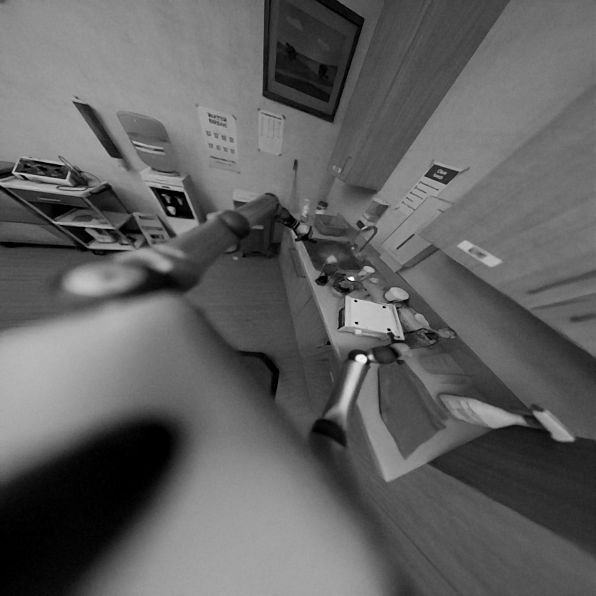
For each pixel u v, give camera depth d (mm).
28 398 85
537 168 341
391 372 622
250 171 1560
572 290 309
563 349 483
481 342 659
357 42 990
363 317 678
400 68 656
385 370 621
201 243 298
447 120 742
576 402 467
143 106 1106
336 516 84
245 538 71
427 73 678
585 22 434
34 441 77
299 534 75
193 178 1544
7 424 78
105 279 176
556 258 324
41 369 94
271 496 81
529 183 352
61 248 1639
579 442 443
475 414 488
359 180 1054
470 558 367
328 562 72
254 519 75
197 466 82
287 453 95
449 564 410
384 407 515
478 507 350
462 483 377
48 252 1573
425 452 471
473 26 591
